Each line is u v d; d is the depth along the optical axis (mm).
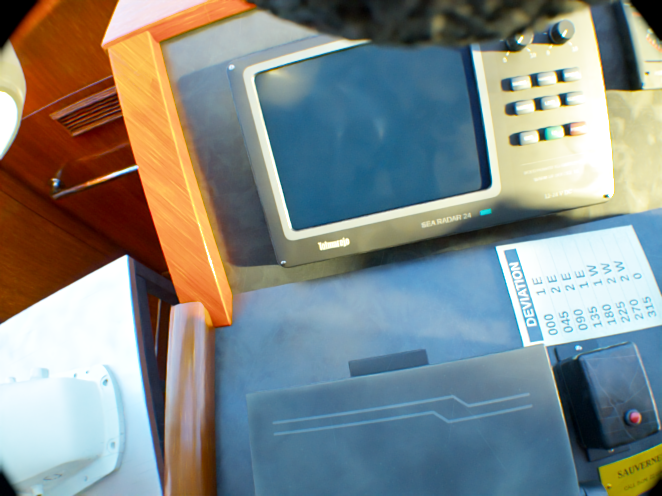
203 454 301
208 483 292
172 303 614
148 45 303
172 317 361
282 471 234
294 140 319
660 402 253
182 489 284
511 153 304
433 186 320
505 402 220
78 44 589
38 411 333
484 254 344
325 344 339
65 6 524
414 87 299
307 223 339
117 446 374
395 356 253
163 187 335
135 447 377
